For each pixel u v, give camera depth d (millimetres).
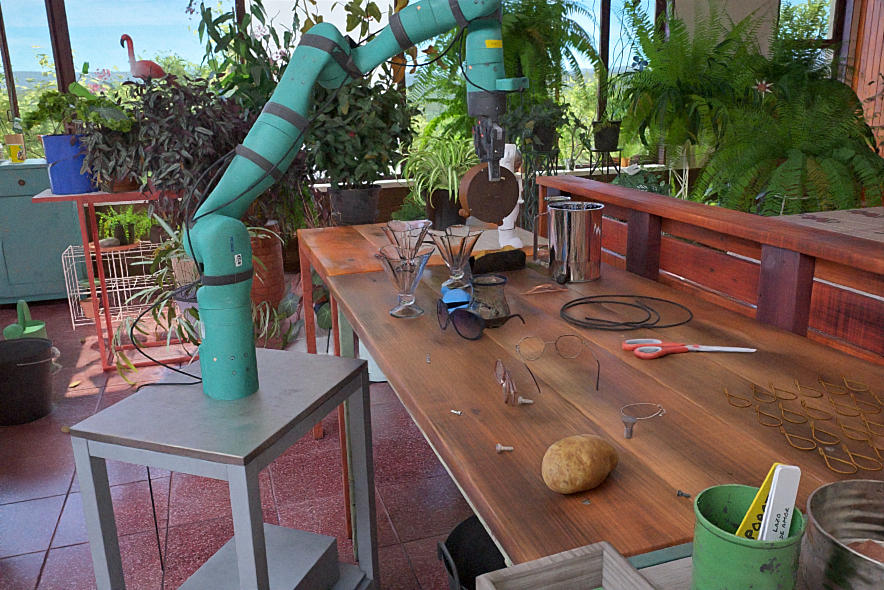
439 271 1778
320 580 1492
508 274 1734
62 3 4332
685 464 836
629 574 524
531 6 3996
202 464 1127
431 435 956
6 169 3962
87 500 1238
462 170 2225
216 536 1993
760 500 545
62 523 2072
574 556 545
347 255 1969
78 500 2190
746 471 818
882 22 5854
